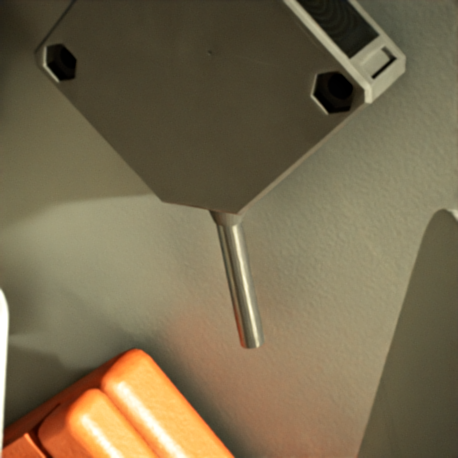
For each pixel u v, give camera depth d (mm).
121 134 192
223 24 171
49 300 250
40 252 243
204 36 174
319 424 227
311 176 198
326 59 165
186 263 223
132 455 217
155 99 185
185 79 180
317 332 215
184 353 236
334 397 221
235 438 241
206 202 190
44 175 231
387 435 77
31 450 223
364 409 219
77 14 184
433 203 189
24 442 223
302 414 228
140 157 192
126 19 180
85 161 224
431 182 187
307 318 215
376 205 194
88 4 182
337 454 228
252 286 206
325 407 224
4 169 236
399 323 77
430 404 67
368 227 198
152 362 234
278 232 208
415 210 191
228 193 187
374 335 209
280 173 179
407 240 195
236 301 206
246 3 167
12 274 252
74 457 217
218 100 178
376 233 197
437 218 71
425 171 186
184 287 227
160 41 178
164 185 193
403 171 189
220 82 177
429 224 73
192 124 183
